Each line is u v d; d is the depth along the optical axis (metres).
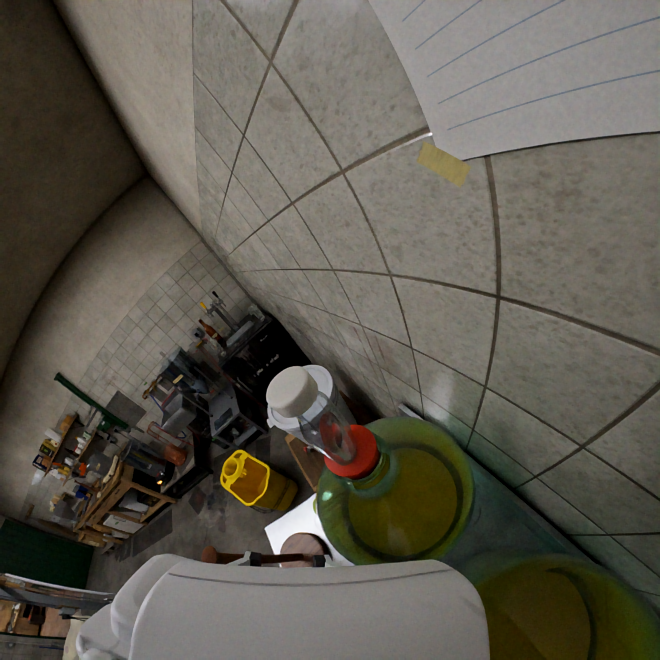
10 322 0.831
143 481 2.218
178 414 1.857
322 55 0.058
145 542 1.916
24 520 1.590
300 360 1.876
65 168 0.455
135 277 1.489
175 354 1.671
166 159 0.518
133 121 0.367
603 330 0.055
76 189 0.638
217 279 1.848
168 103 0.199
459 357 0.238
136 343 1.751
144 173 1.053
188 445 2.278
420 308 0.248
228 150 0.254
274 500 1.306
